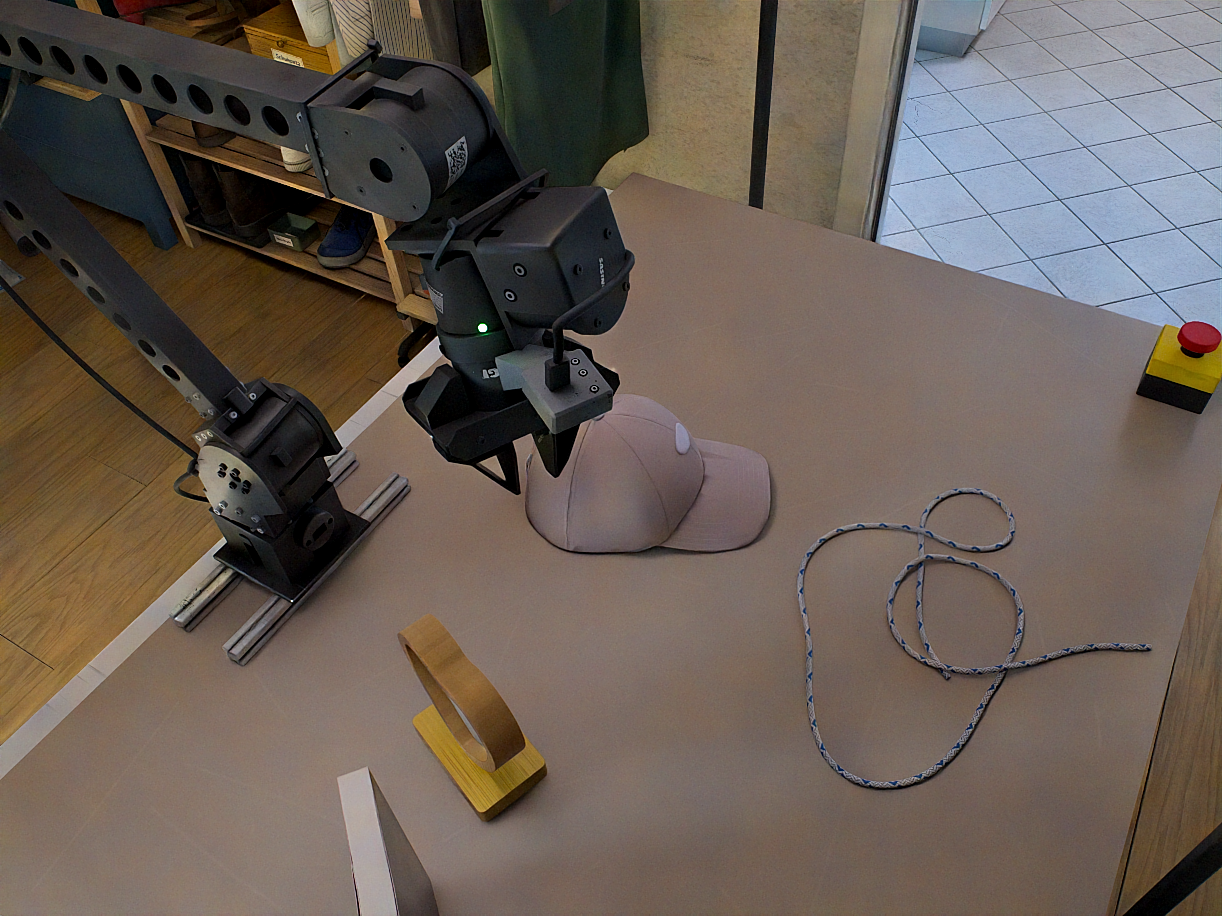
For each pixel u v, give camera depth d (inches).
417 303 84.58
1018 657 34.64
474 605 37.25
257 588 38.29
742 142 75.33
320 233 97.55
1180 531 37.92
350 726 34.14
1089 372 43.98
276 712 34.64
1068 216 99.34
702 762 32.62
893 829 30.83
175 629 37.20
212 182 96.45
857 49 65.72
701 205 54.21
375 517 39.97
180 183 101.97
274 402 33.25
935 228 99.11
